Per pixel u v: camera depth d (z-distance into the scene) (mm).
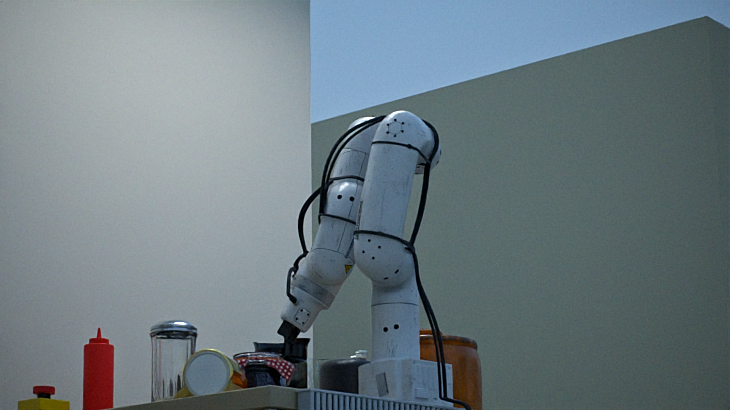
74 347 3220
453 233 6890
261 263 3667
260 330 3629
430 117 7079
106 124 3382
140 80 3476
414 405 2583
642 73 6406
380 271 2675
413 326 2739
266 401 2400
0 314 3095
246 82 3727
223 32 3695
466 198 6876
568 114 6607
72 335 3221
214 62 3657
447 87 7045
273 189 3737
